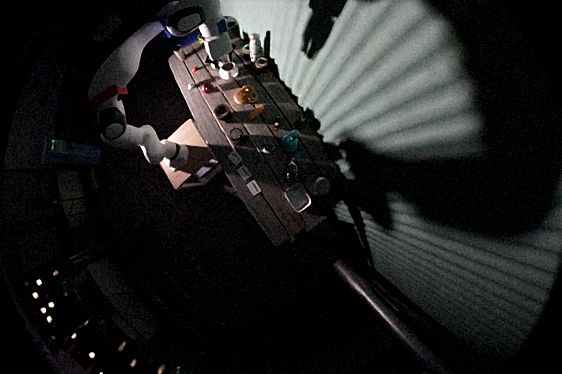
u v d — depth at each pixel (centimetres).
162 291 143.2
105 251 116.1
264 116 77.2
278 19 36.6
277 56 59.7
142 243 108.7
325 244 104.3
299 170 81.7
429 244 36.7
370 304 56.4
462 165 15.8
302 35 36.1
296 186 81.8
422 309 45.1
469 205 15.8
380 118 37.4
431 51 9.4
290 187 78.6
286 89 79.4
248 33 59.5
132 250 94.1
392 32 13.5
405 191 42.8
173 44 72.9
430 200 30.9
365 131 48.0
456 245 22.0
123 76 14.8
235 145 76.1
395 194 48.6
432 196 30.0
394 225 58.0
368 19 15.0
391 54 18.9
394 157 41.3
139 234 109.8
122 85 16.7
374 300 56.5
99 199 118.5
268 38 53.0
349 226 126.6
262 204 80.1
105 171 119.9
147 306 141.5
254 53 59.5
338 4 16.6
